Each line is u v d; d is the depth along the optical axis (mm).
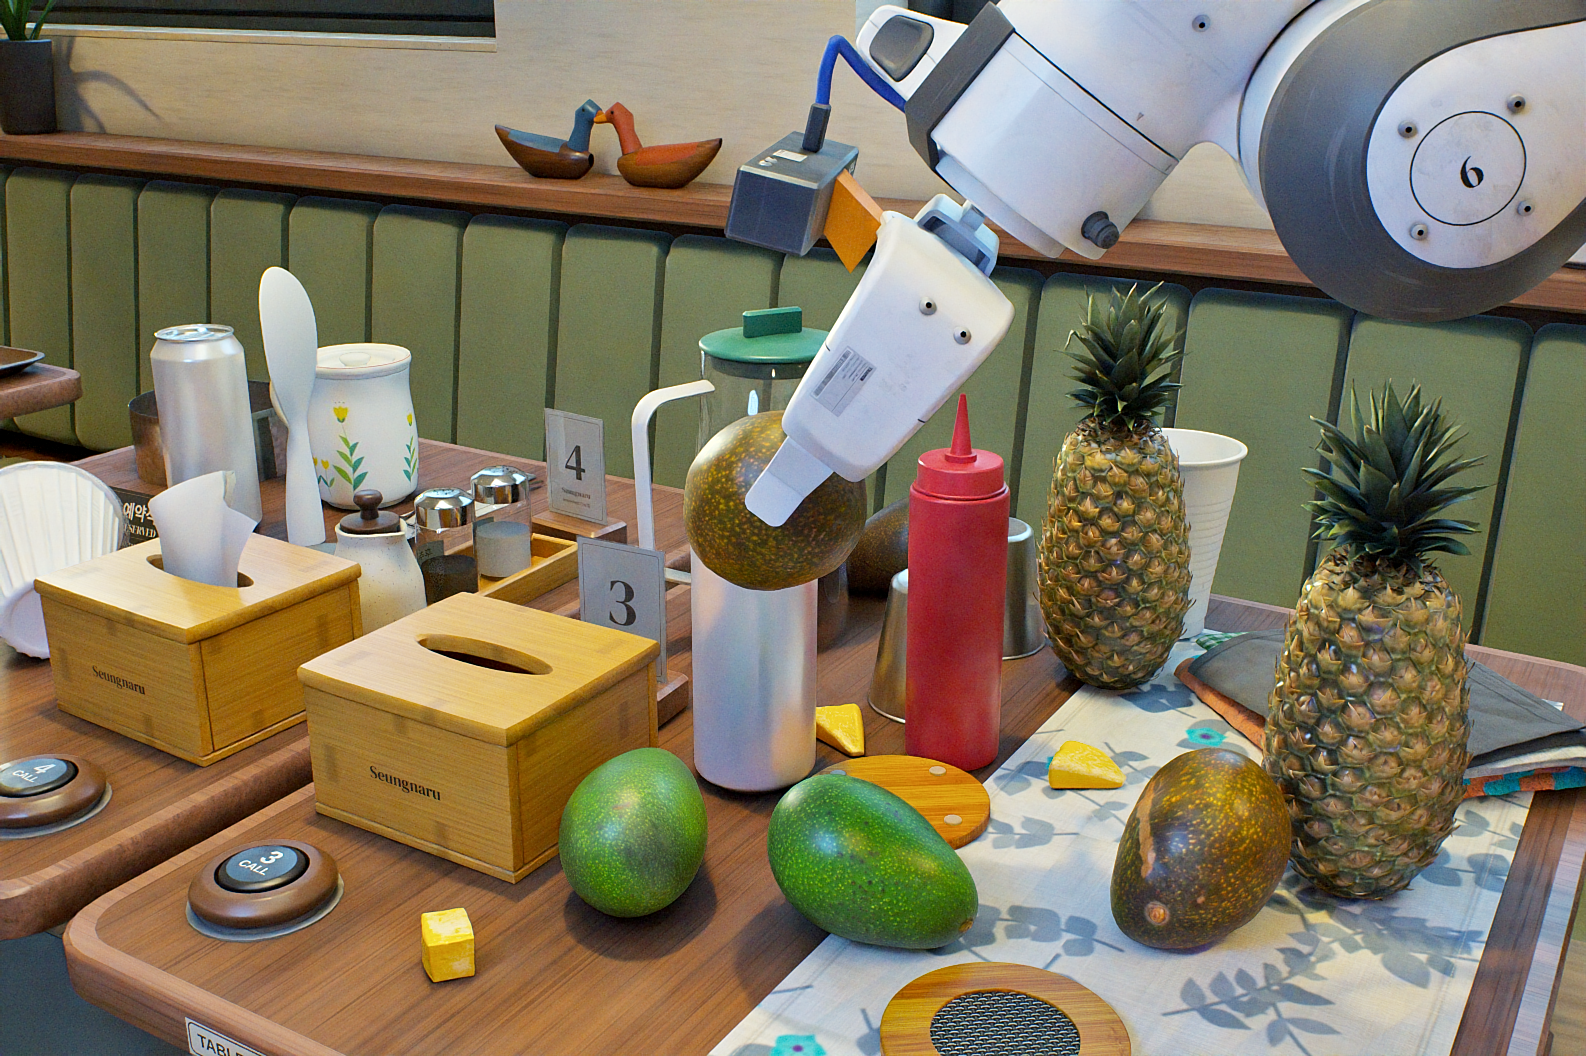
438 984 682
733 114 1790
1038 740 901
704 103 1805
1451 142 451
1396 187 458
